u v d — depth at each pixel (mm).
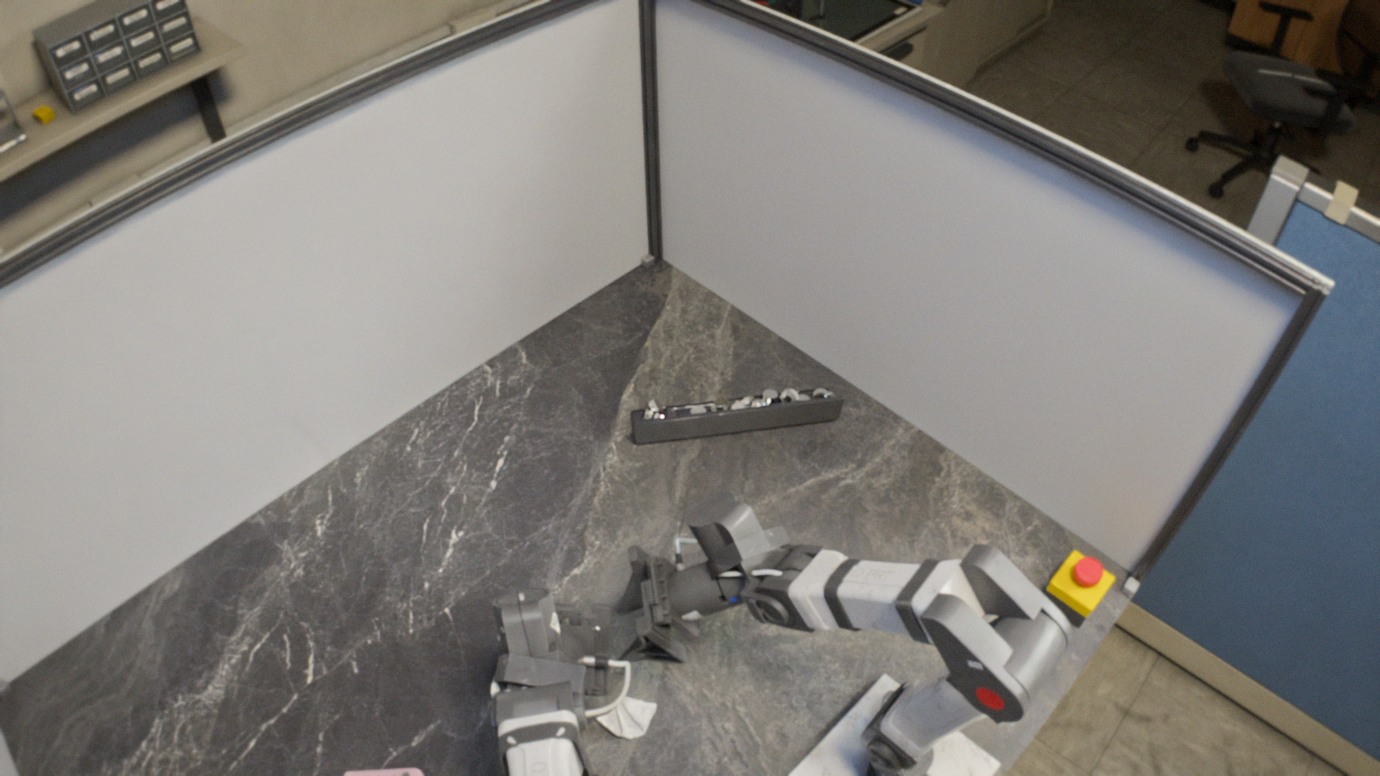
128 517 1079
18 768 941
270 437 1211
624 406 1416
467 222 1291
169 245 948
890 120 1109
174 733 1006
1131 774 1703
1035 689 678
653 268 1649
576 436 1373
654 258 1649
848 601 795
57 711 1006
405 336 1316
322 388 1242
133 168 1650
